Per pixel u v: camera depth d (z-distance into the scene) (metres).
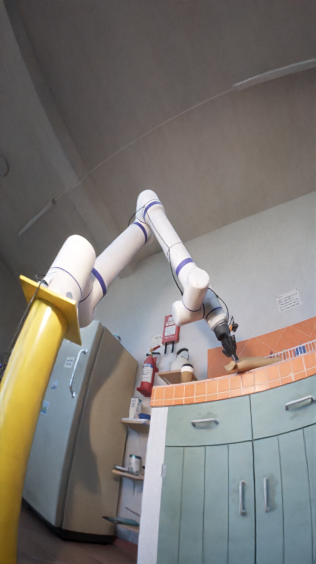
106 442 1.283
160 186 2.646
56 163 2.220
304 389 0.683
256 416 0.699
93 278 0.944
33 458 0.926
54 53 1.720
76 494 0.846
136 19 1.640
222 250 2.617
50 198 2.739
